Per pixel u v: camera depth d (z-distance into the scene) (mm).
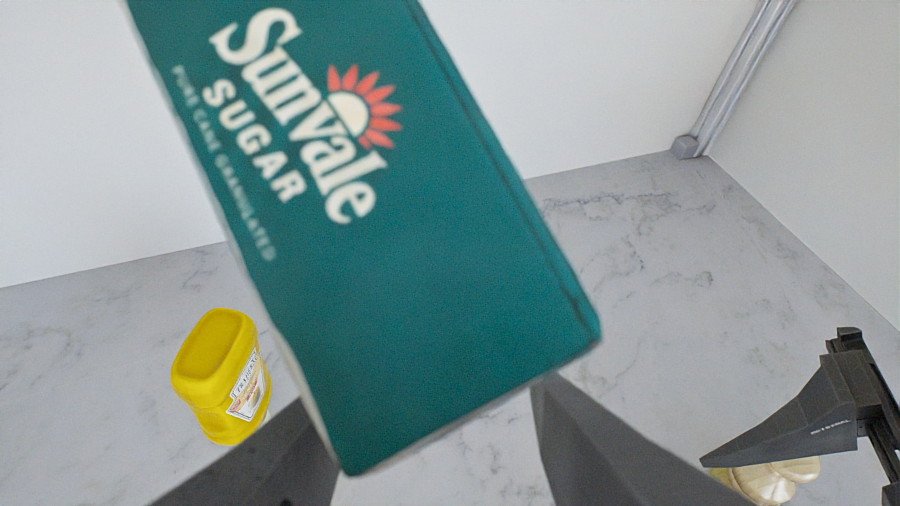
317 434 97
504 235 70
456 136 72
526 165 752
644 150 838
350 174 71
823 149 692
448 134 72
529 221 71
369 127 72
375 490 467
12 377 498
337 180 70
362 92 72
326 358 67
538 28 590
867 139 640
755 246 732
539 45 607
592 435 88
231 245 71
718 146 843
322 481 100
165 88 73
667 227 738
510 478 487
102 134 485
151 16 74
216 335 391
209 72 73
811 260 725
